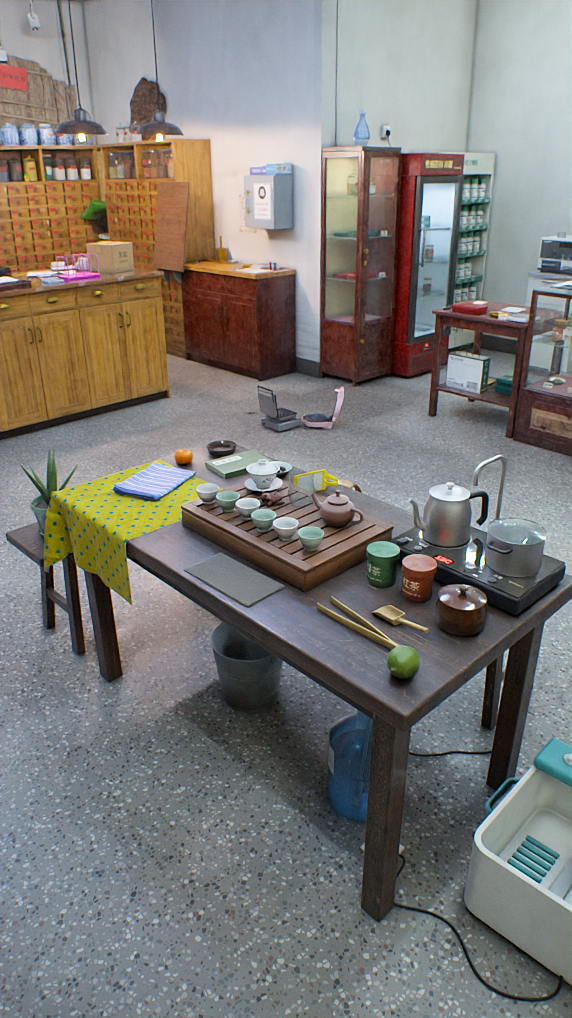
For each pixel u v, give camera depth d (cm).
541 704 235.7
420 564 162.1
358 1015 147.8
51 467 250.4
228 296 589.9
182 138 637.2
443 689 137.2
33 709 236.2
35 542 249.0
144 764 213.9
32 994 151.8
